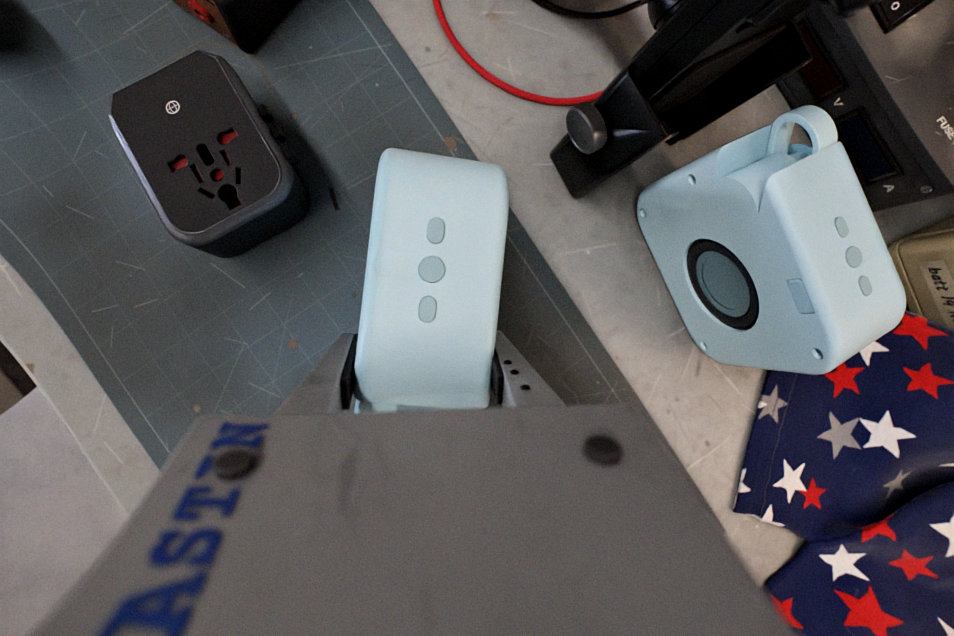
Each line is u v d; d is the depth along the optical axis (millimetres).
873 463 275
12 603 302
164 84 193
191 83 194
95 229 228
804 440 283
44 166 226
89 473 308
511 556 63
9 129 225
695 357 278
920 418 266
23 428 304
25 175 224
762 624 54
